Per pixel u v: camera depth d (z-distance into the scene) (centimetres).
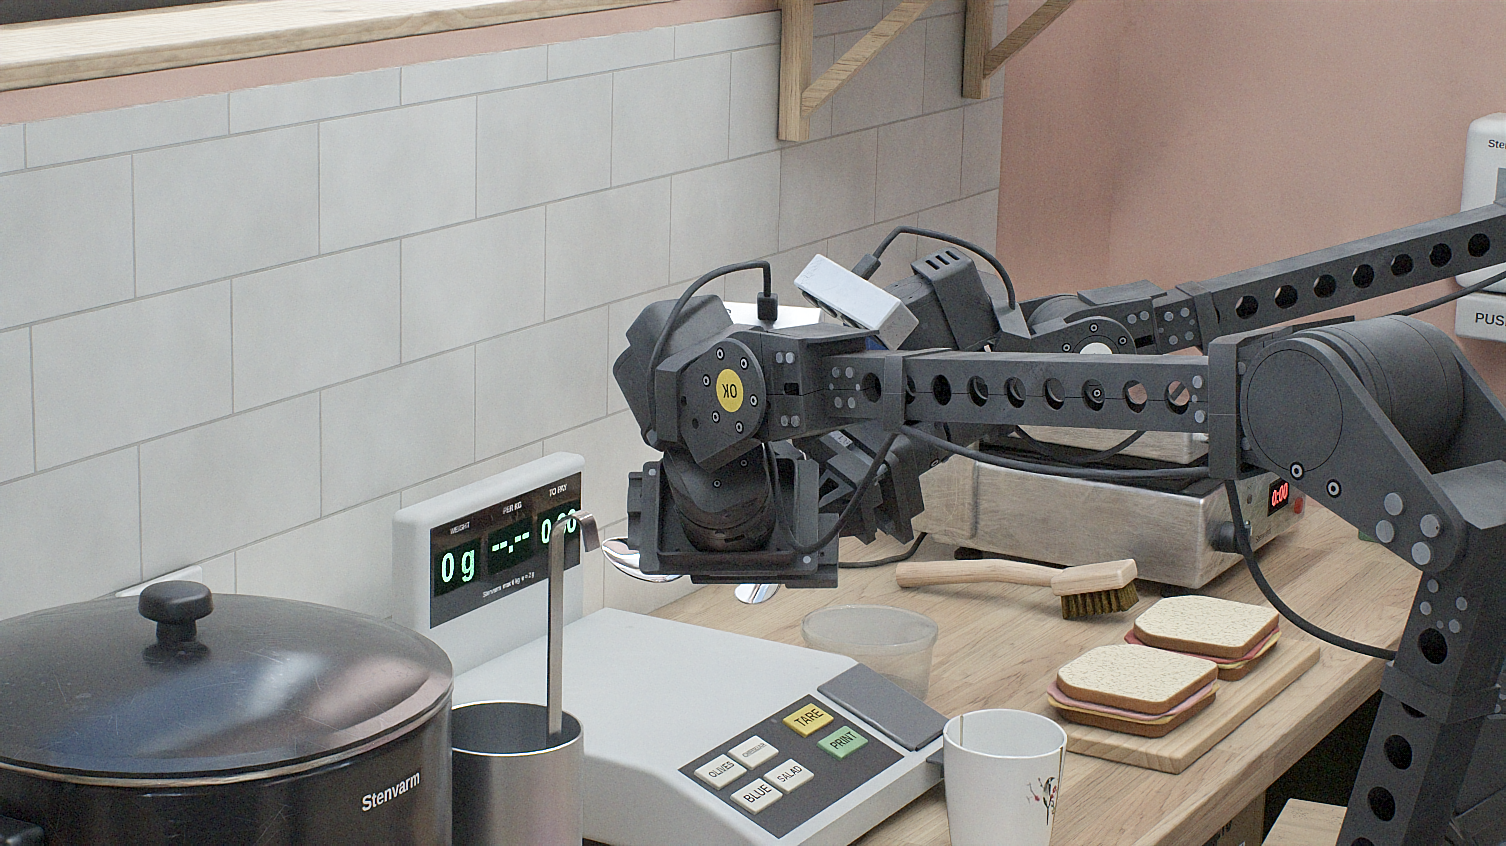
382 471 221.1
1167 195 342.2
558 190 237.2
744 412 154.3
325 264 211.2
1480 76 320.9
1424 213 327.1
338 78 209.3
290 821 154.8
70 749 153.2
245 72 201.5
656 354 160.6
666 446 161.0
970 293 180.6
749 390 153.7
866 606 264.4
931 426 181.4
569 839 185.8
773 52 265.7
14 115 182.3
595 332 245.4
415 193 219.7
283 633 167.6
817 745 211.3
